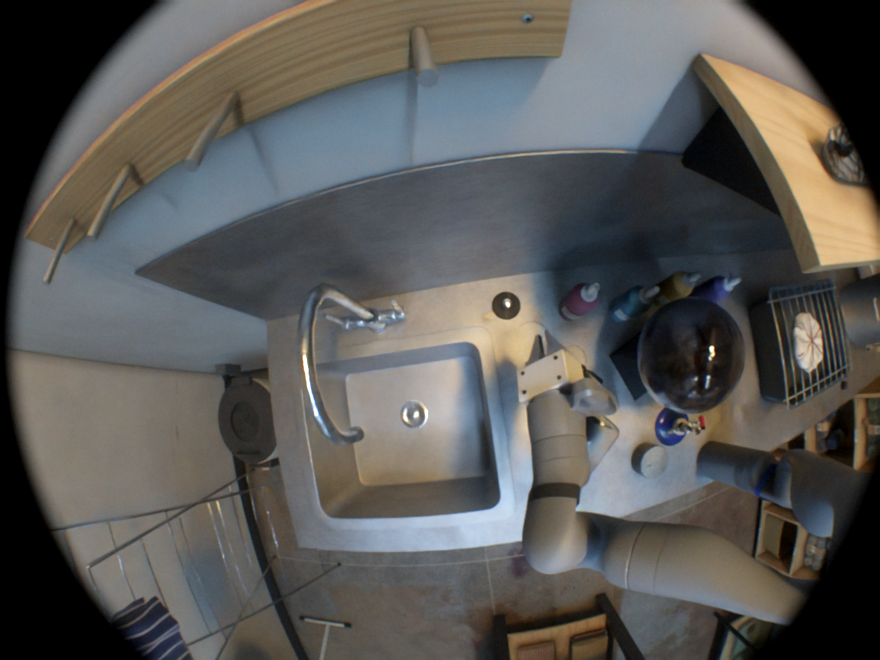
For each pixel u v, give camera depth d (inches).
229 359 45.35
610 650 40.77
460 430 34.40
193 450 47.05
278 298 22.88
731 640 35.17
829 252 4.04
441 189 13.26
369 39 5.23
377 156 10.68
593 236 20.17
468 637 51.36
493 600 52.87
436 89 7.91
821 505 5.11
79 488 20.15
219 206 10.80
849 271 22.77
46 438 16.99
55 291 10.19
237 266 16.14
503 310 26.16
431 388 35.37
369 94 7.66
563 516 10.46
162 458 38.66
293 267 18.21
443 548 23.70
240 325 28.46
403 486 33.15
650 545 7.54
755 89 4.95
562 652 42.09
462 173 12.28
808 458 9.17
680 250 24.12
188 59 4.17
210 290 18.25
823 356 21.49
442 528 24.02
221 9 3.32
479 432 34.20
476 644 50.80
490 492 27.62
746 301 24.46
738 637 31.48
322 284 16.43
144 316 19.48
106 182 5.82
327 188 11.94
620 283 25.98
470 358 35.50
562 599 51.45
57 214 5.37
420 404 35.13
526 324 26.14
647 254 24.69
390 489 32.46
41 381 17.84
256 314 25.51
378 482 34.15
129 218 8.77
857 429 22.58
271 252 15.69
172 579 29.92
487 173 12.46
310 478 25.46
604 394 13.02
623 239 21.02
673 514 52.23
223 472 53.87
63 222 5.91
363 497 30.32
